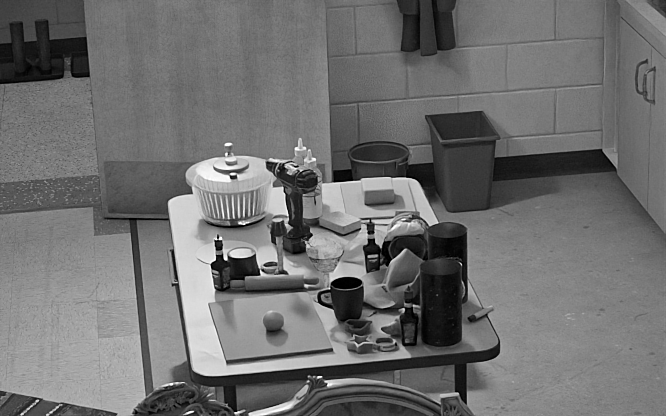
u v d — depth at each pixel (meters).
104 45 6.749
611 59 7.098
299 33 6.634
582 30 7.078
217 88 6.758
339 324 4.479
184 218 5.171
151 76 6.773
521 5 7.005
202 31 6.679
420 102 7.101
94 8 6.697
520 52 7.078
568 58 7.114
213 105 6.786
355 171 6.904
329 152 6.800
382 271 4.729
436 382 5.656
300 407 3.495
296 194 4.845
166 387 3.366
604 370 5.684
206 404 3.403
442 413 3.617
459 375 4.425
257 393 5.632
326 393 3.509
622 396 5.516
